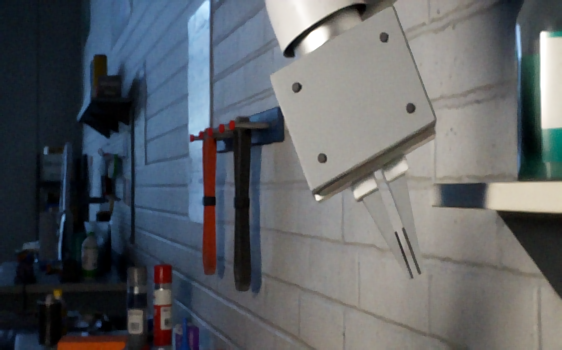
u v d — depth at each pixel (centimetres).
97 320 435.2
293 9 76.1
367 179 76.7
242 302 262.6
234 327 273.2
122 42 621.2
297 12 75.9
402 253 76.7
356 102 75.4
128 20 581.5
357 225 169.1
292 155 211.7
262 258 239.6
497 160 117.9
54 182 998.8
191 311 348.0
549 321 106.0
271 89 230.5
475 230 123.8
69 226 758.6
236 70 270.4
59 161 1006.6
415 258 76.5
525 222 85.5
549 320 106.0
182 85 369.2
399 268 149.6
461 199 87.5
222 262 290.6
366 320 164.5
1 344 389.3
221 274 292.2
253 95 249.4
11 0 1167.5
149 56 475.2
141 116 504.7
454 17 130.0
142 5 506.0
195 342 300.7
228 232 281.6
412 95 75.1
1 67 1164.1
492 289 119.2
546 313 106.7
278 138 217.9
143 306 312.0
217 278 298.5
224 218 287.5
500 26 117.2
